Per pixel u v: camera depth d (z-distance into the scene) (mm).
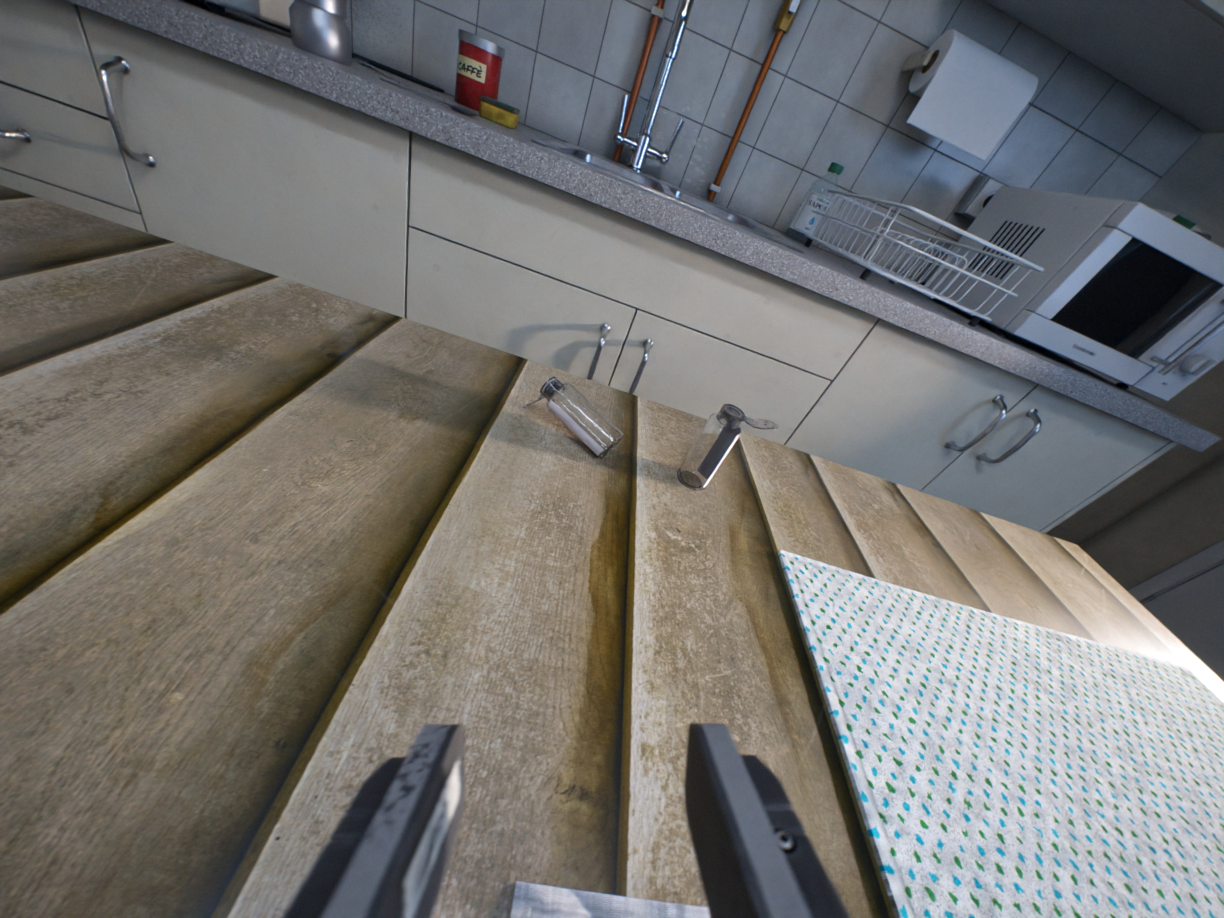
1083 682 403
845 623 358
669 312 790
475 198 694
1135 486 1660
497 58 846
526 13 948
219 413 316
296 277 795
